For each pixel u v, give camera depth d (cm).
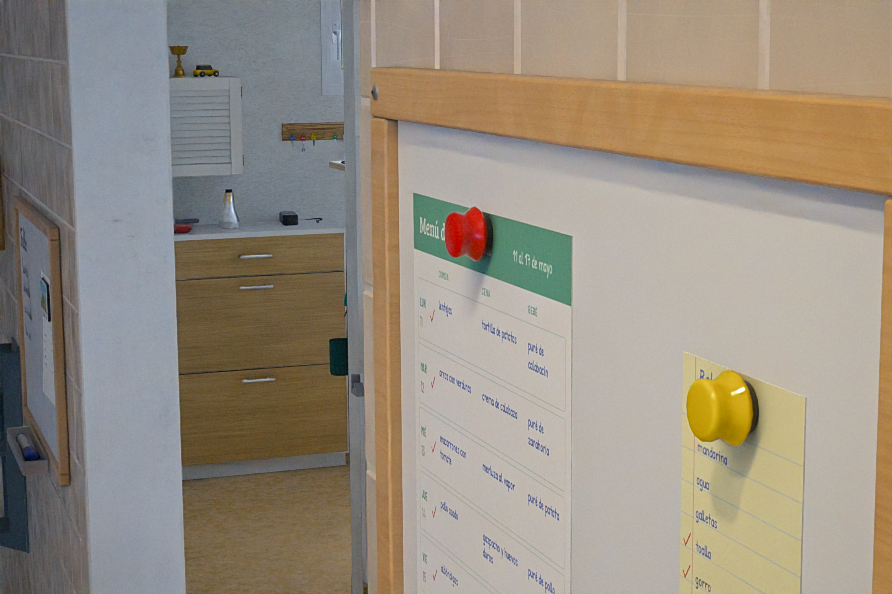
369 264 92.6
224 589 574.4
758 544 52.0
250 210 738.9
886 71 46.3
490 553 74.2
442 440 79.3
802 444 49.3
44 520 261.2
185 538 632.2
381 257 84.3
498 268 71.2
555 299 65.7
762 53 52.6
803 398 49.1
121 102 207.4
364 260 93.5
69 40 204.3
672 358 56.8
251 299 707.3
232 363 708.5
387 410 85.0
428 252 79.6
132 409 213.3
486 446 73.8
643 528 59.7
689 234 55.2
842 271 46.9
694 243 54.9
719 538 54.4
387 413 85.0
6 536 285.6
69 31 204.2
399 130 82.7
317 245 713.3
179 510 217.1
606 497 62.5
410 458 84.2
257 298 708.1
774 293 50.4
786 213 49.5
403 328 84.0
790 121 47.6
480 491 74.9
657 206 57.2
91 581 214.7
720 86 55.0
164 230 211.4
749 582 52.7
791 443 49.9
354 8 523.5
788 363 49.9
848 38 47.9
